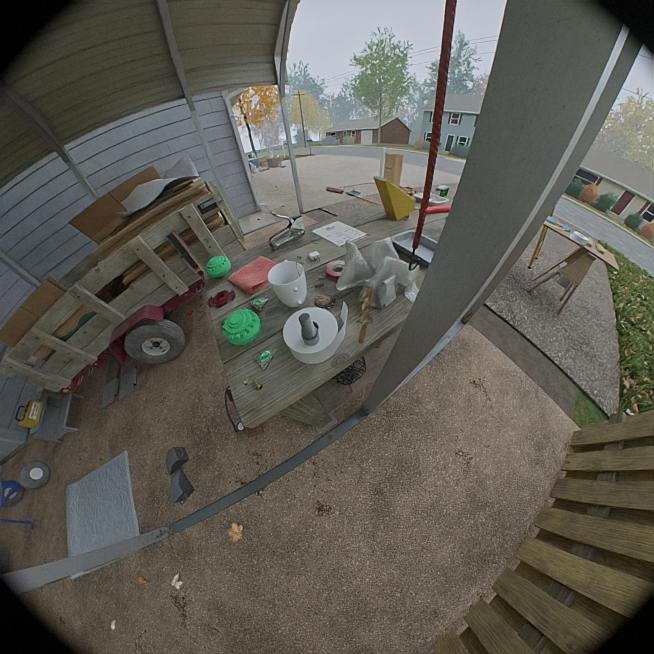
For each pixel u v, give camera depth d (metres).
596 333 1.164
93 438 0.851
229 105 1.684
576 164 0.358
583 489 0.413
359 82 13.837
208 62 0.900
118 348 0.958
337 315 0.400
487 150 0.083
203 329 1.492
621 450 0.360
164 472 0.795
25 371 0.508
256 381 0.310
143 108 0.894
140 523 0.583
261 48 0.986
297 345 0.305
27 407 0.579
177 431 0.962
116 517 0.566
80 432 0.859
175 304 1.159
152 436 0.925
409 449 0.883
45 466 0.579
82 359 0.808
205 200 0.867
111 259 0.702
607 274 1.819
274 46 0.999
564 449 0.693
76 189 1.201
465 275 0.157
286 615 0.396
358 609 0.415
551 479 0.619
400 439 0.922
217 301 0.440
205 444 0.924
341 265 0.499
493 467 0.748
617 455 0.364
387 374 0.455
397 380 0.420
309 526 0.677
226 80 1.121
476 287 0.152
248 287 0.454
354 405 1.062
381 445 0.912
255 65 1.127
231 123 1.914
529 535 0.481
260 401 0.294
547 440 0.757
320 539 0.637
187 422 1.003
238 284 0.476
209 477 0.808
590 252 0.873
